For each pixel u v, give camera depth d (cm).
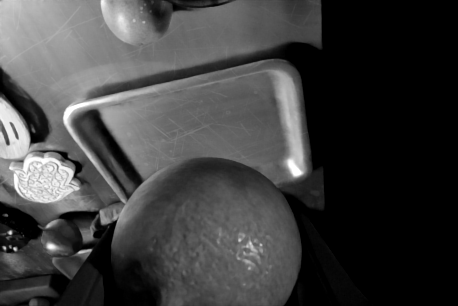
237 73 38.3
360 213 213.8
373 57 141.0
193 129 46.5
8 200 55.3
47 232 55.6
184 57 39.4
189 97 43.0
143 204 8.0
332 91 151.4
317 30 37.8
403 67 144.8
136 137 47.2
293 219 8.8
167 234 7.4
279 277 7.8
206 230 7.4
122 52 38.8
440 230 229.9
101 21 36.4
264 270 7.6
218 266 7.3
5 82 40.8
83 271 8.5
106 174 48.6
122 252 8.0
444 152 179.8
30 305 72.0
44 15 35.7
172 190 7.9
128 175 51.5
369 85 150.1
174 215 7.5
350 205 207.9
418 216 217.7
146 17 30.4
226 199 7.7
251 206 7.8
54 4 35.0
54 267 69.9
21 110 43.7
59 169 49.4
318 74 41.6
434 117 163.6
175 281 7.4
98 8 35.4
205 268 7.3
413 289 288.5
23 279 71.8
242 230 7.5
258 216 7.8
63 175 50.2
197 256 7.3
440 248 245.1
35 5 35.0
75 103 40.7
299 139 45.8
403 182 194.9
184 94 42.7
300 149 47.2
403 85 150.9
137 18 30.3
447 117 164.0
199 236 7.4
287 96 42.3
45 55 38.7
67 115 41.5
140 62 39.7
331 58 140.7
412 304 298.8
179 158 50.2
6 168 50.5
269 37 38.2
